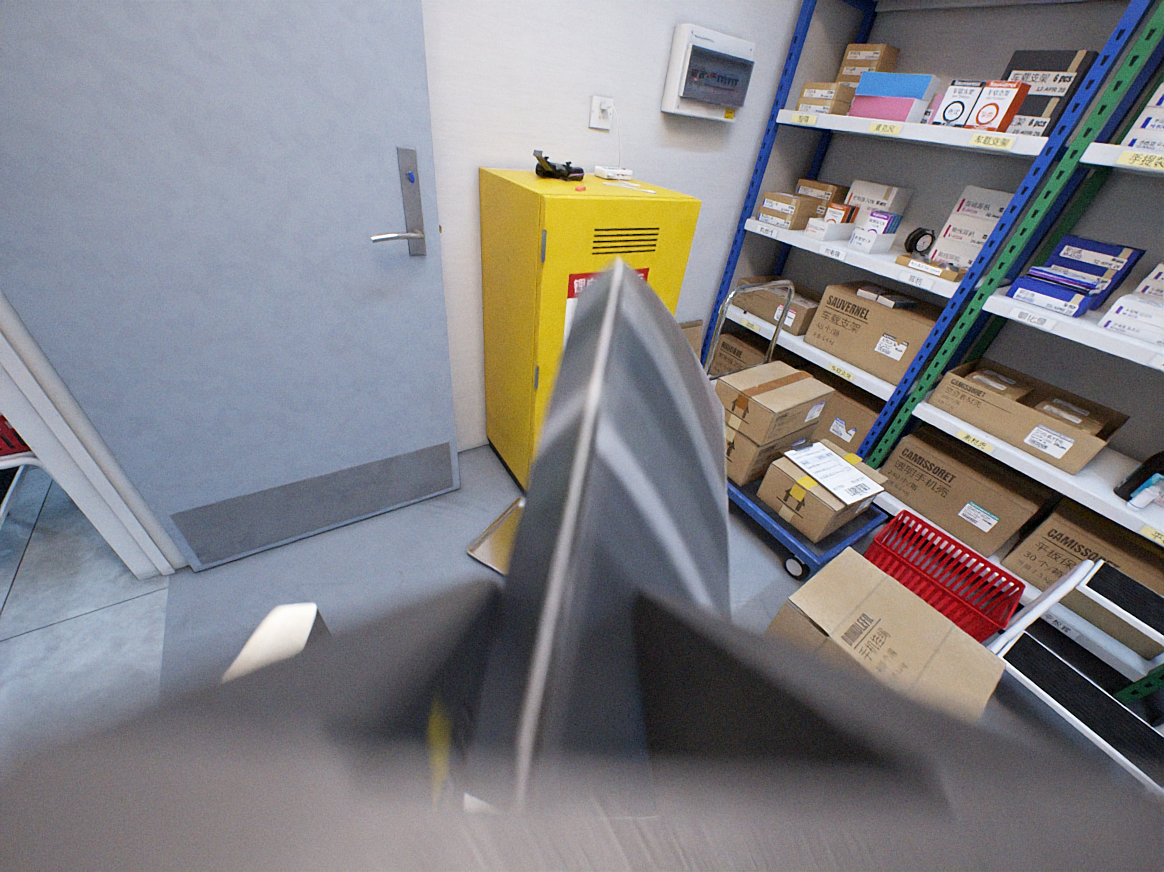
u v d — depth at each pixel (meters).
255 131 0.891
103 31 0.725
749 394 1.604
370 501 1.563
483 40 1.193
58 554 1.349
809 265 2.302
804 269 2.329
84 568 1.324
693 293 2.223
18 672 1.087
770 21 1.624
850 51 1.770
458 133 1.283
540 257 1.178
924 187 1.818
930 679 1.081
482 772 0.093
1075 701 1.126
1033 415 1.410
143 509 1.212
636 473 0.142
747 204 2.012
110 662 1.131
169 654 1.164
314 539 1.506
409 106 1.006
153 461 1.120
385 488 1.567
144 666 1.134
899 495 1.822
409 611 0.064
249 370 1.126
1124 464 1.464
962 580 1.700
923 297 1.917
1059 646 1.509
